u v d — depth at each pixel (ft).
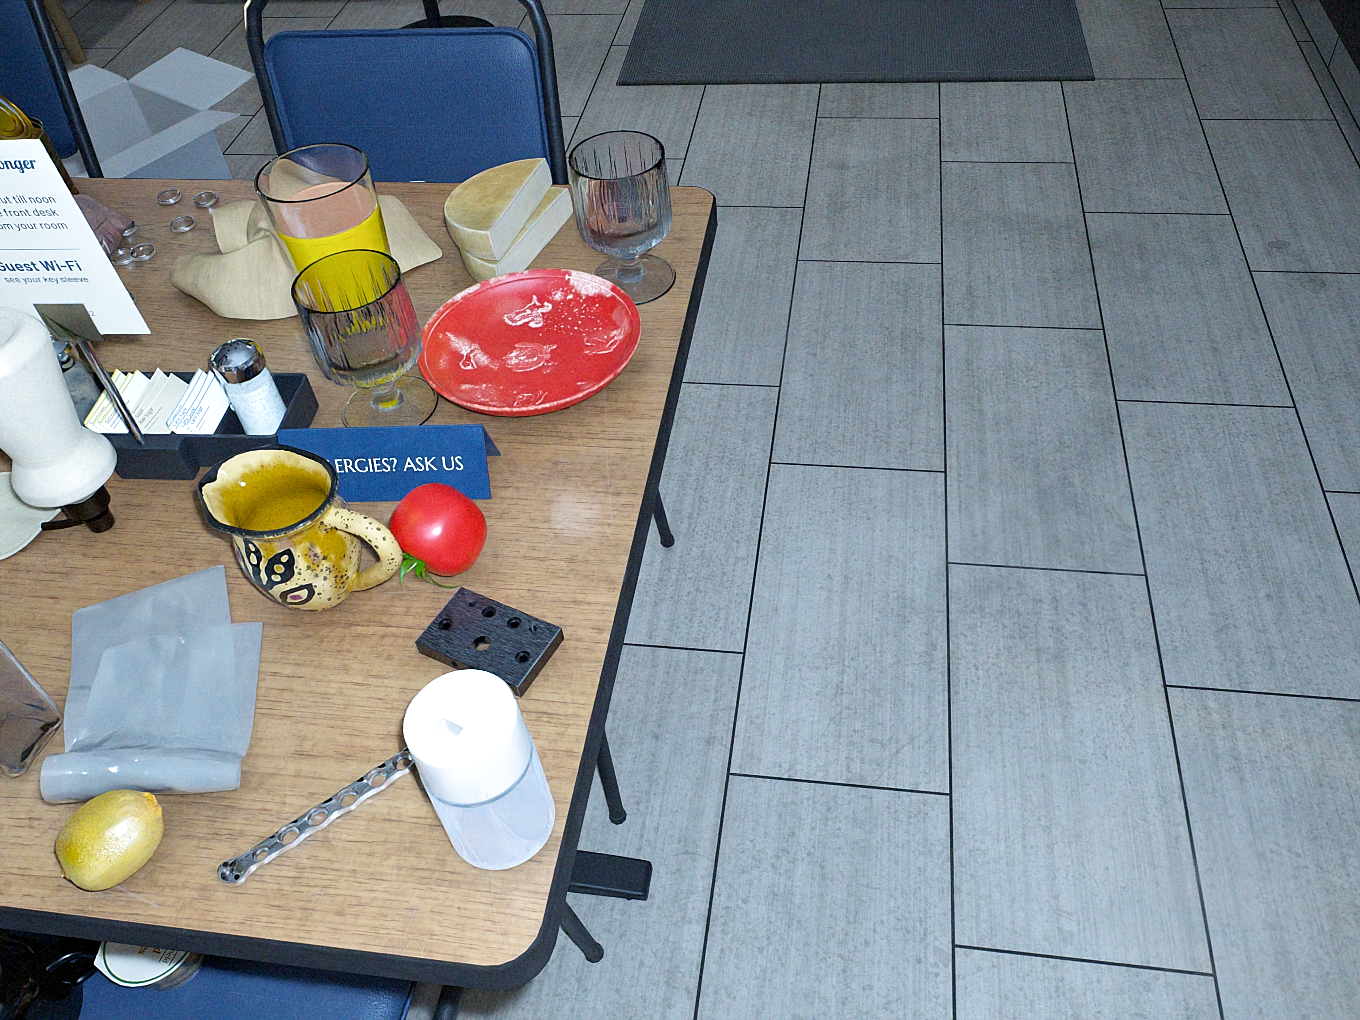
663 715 5.086
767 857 4.582
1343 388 6.236
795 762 4.873
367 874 2.016
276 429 2.780
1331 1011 4.026
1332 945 4.183
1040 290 7.041
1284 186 7.639
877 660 5.209
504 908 1.954
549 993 4.268
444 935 1.928
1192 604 5.299
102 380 2.555
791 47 9.569
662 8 10.305
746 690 5.147
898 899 4.422
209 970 2.886
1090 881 4.417
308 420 2.857
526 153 4.273
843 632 5.333
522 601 2.427
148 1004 2.837
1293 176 7.715
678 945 4.359
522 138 4.238
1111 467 5.948
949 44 9.396
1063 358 6.580
